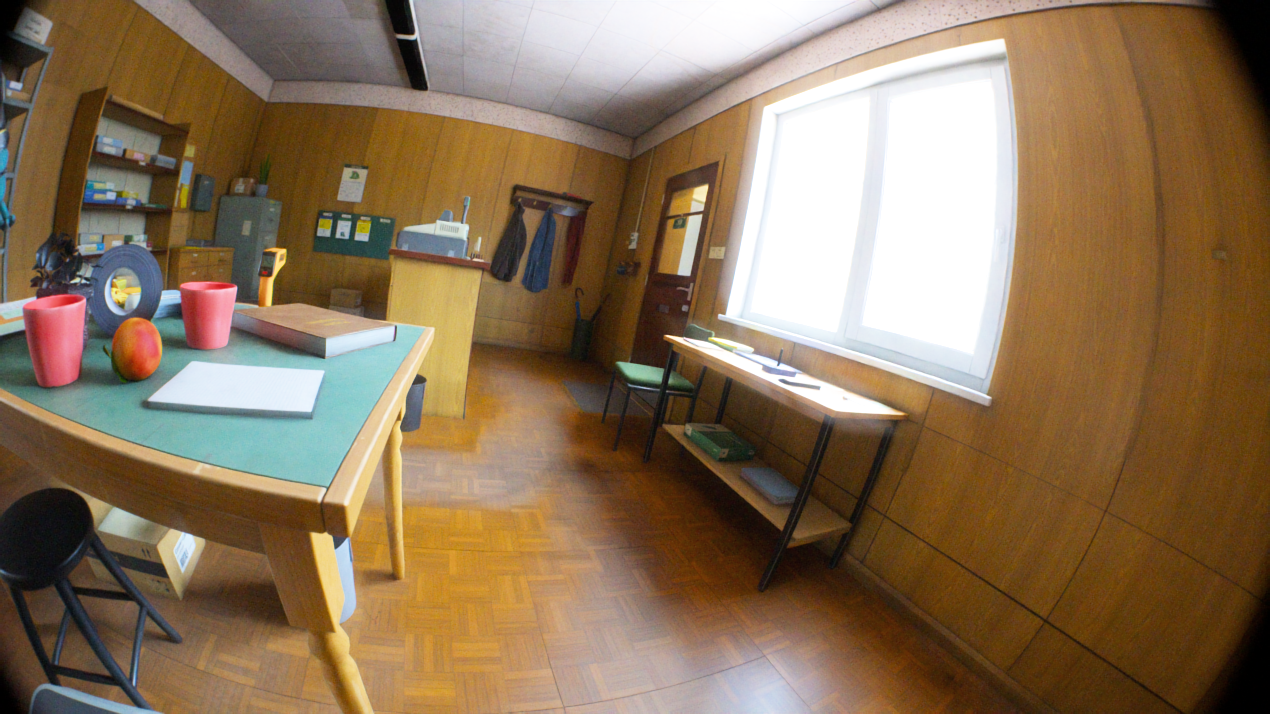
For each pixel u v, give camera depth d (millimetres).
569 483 1839
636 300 3912
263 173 2737
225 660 432
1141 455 421
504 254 4171
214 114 1956
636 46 2424
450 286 2075
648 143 4073
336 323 616
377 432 357
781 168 2332
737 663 912
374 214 3701
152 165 1213
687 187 3196
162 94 1160
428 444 1862
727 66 2442
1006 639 680
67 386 140
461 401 2252
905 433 1305
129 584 284
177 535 550
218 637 473
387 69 2934
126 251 280
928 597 1032
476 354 3916
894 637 986
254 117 2658
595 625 1007
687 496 1934
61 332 126
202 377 304
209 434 234
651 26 2125
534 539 1361
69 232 617
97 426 142
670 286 3294
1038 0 487
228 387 310
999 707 539
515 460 1942
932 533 1102
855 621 1091
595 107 3731
